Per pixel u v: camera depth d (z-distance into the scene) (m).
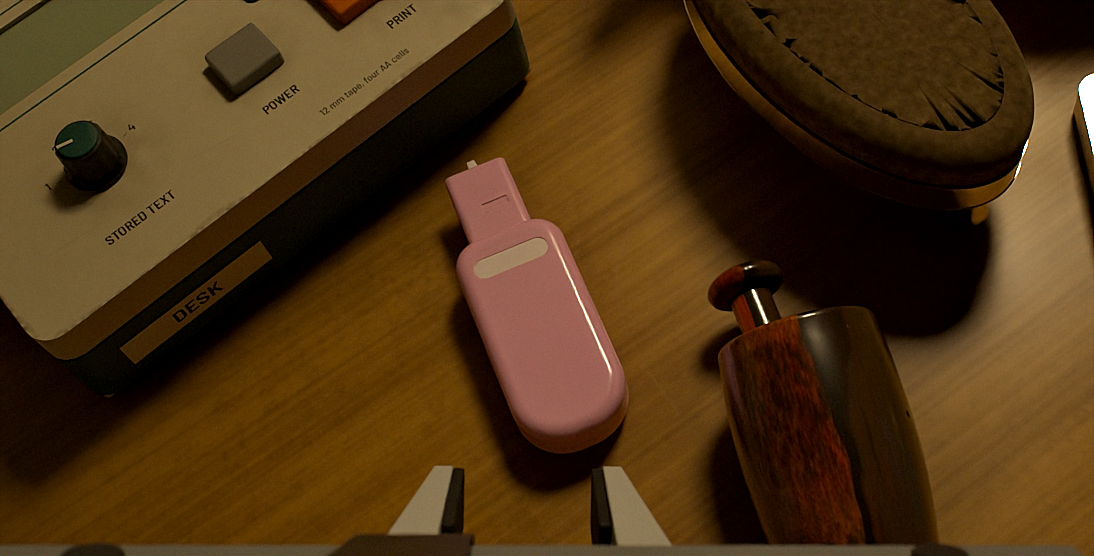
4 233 0.439
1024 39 0.499
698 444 0.443
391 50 0.459
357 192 0.477
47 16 0.477
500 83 0.492
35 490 0.453
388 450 0.450
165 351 0.461
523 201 0.486
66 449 0.458
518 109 0.502
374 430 0.453
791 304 0.461
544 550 0.160
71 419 0.462
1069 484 0.429
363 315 0.471
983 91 0.423
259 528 0.441
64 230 0.438
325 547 0.159
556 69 0.508
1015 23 0.503
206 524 0.443
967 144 0.416
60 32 0.474
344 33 0.463
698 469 0.439
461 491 0.254
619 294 0.468
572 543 0.432
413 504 0.239
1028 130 0.422
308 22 0.466
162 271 0.434
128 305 0.434
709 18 0.447
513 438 0.448
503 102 0.504
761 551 0.161
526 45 0.514
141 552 0.156
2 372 0.472
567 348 0.439
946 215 0.471
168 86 0.459
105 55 0.467
